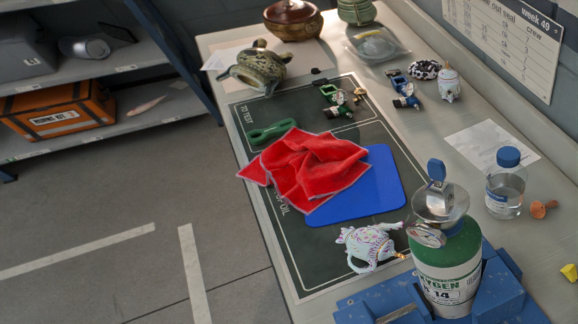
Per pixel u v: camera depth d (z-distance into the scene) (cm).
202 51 112.4
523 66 83.6
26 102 178.6
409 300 63.6
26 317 145.5
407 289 59.3
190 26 212.4
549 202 76.9
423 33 117.3
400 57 113.0
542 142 86.4
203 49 113.1
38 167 194.4
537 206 74.8
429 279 48.3
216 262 162.5
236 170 196.6
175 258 163.2
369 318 54.3
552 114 83.8
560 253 71.3
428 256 43.5
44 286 153.7
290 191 76.0
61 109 181.1
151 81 223.2
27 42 159.2
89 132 192.8
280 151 83.9
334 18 127.3
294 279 66.5
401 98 96.4
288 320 147.4
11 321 144.4
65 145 187.9
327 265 68.4
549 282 67.4
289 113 95.2
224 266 161.4
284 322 146.8
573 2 63.5
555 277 68.1
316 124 92.8
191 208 180.4
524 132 91.4
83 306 148.8
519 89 90.7
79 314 146.8
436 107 98.3
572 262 70.1
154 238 169.3
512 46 83.7
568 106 77.6
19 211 176.7
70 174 192.0
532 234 73.8
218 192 187.0
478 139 90.8
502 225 75.0
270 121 93.1
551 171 84.8
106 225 173.1
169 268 160.2
